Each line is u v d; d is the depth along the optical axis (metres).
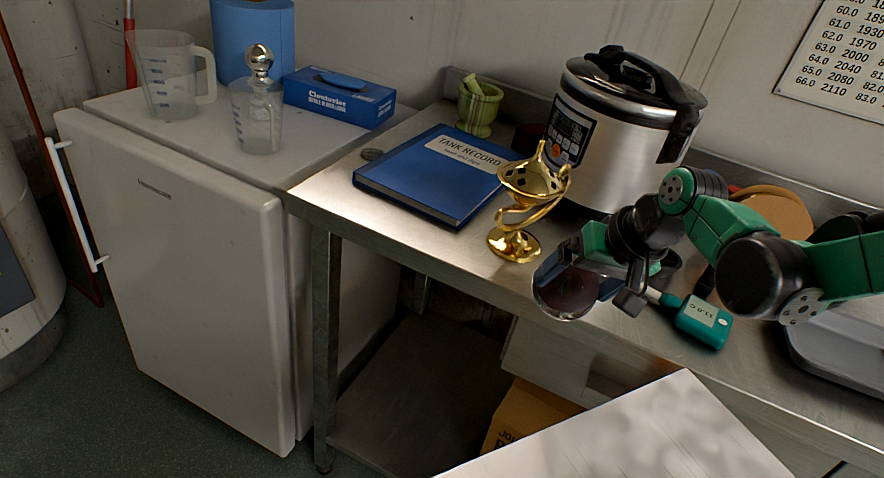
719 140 1.031
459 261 0.703
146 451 1.268
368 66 1.304
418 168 0.863
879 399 0.620
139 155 0.889
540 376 0.762
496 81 1.147
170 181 0.884
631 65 0.818
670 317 0.684
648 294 0.700
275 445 1.251
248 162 0.913
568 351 0.713
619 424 0.493
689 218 0.364
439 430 1.251
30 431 1.256
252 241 0.865
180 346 1.206
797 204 0.744
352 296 1.288
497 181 0.875
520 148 1.027
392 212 0.774
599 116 0.744
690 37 0.963
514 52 1.125
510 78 1.158
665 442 0.485
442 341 1.498
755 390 0.598
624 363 0.680
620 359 0.649
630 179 0.779
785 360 0.652
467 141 0.990
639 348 0.627
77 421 1.298
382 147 0.948
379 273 1.406
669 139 0.738
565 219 0.849
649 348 0.626
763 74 0.941
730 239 0.321
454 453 1.207
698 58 0.975
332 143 1.032
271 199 0.837
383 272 1.432
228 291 0.982
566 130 0.797
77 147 0.963
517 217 0.827
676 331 0.662
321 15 1.289
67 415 1.306
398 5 1.186
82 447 1.247
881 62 0.854
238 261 0.915
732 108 0.992
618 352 0.644
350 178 0.835
